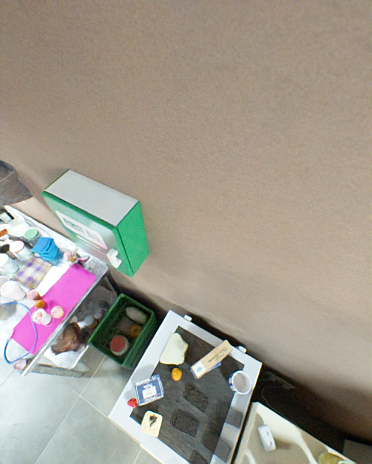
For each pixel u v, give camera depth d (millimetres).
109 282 1613
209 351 1212
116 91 476
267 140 392
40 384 1851
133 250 866
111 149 626
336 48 270
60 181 798
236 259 713
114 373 1894
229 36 313
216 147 454
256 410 1012
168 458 983
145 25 356
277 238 554
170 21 335
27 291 1384
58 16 418
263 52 307
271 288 733
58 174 913
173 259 952
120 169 674
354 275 515
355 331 672
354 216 413
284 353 1101
